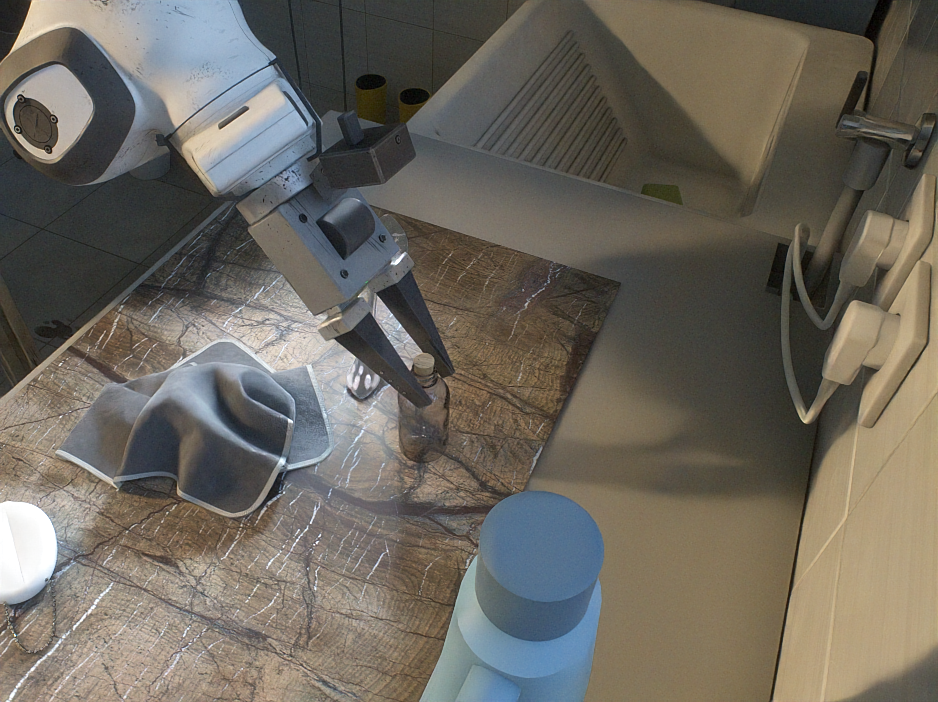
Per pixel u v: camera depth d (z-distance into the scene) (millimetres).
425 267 799
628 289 794
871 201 825
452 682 326
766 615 561
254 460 596
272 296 759
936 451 383
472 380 697
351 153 469
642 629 549
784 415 689
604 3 1398
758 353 740
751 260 835
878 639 371
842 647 419
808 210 953
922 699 303
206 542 577
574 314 761
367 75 2178
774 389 710
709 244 850
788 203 962
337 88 2324
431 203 878
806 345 750
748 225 927
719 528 608
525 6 1317
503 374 704
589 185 916
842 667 408
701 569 583
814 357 740
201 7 468
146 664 515
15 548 553
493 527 283
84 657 516
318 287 528
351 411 667
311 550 577
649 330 755
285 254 523
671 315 771
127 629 530
